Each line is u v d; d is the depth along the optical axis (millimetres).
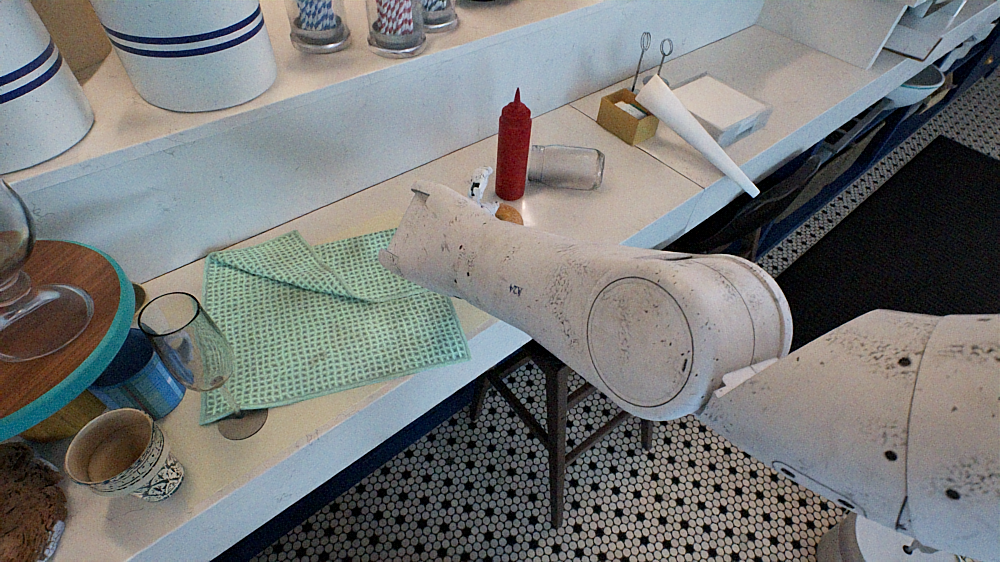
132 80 681
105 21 617
